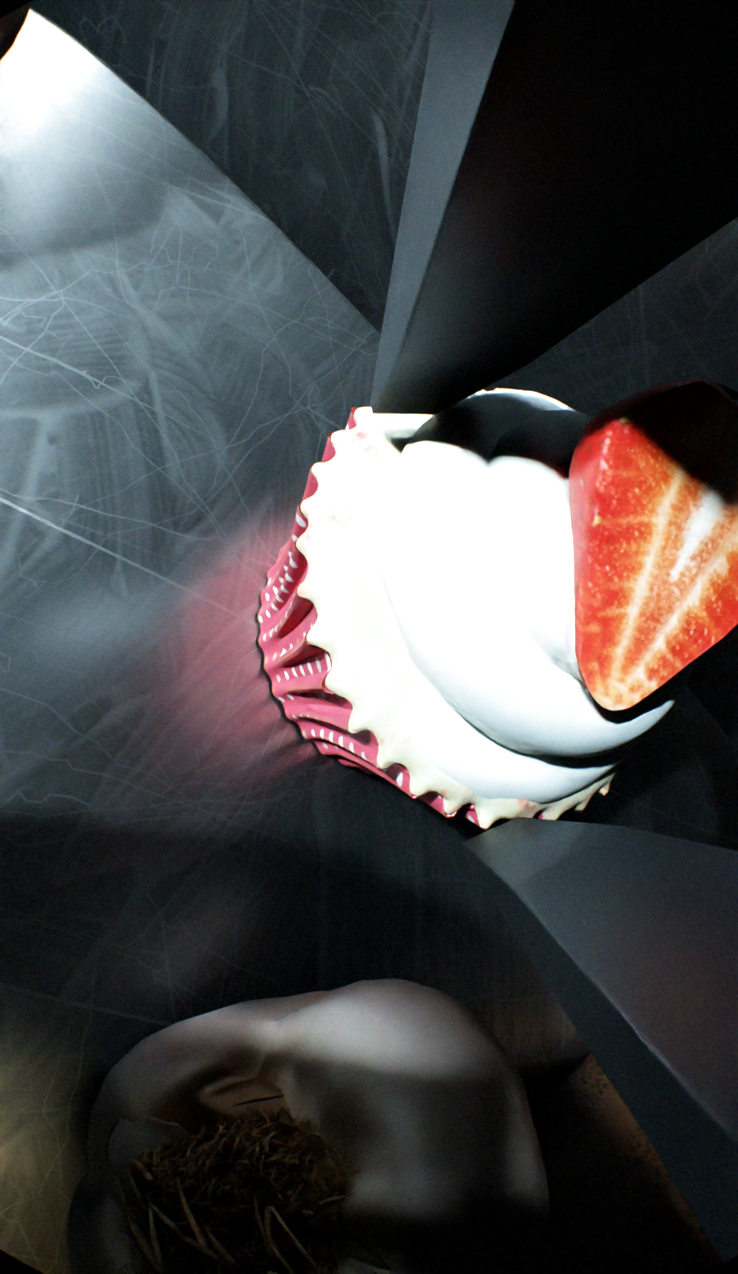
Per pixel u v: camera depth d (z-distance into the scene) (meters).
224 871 0.100
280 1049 0.071
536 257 0.052
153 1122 0.064
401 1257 0.050
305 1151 0.059
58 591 0.095
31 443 0.097
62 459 0.099
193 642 0.104
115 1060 0.086
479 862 0.070
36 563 0.094
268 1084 0.067
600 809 0.144
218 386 0.116
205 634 0.106
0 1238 0.070
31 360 0.099
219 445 0.113
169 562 0.105
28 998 0.082
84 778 0.092
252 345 0.121
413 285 0.054
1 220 0.100
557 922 0.054
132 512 0.103
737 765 0.175
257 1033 0.072
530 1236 0.057
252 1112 0.064
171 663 0.102
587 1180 0.094
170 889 0.095
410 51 0.121
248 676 0.108
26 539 0.094
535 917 0.056
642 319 0.141
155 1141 0.063
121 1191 0.059
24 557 0.094
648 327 0.142
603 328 0.148
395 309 0.060
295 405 0.123
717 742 0.172
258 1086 0.067
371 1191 0.054
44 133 0.107
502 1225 0.054
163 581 0.104
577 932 0.052
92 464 0.101
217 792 0.101
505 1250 0.054
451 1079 0.063
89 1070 0.084
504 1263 0.054
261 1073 0.070
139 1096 0.066
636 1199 0.087
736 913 0.051
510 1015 0.121
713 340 0.135
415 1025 0.068
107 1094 0.068
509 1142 0.062
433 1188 0.053
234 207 0.125
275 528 0.116
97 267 0.108
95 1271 0.055
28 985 0.082
